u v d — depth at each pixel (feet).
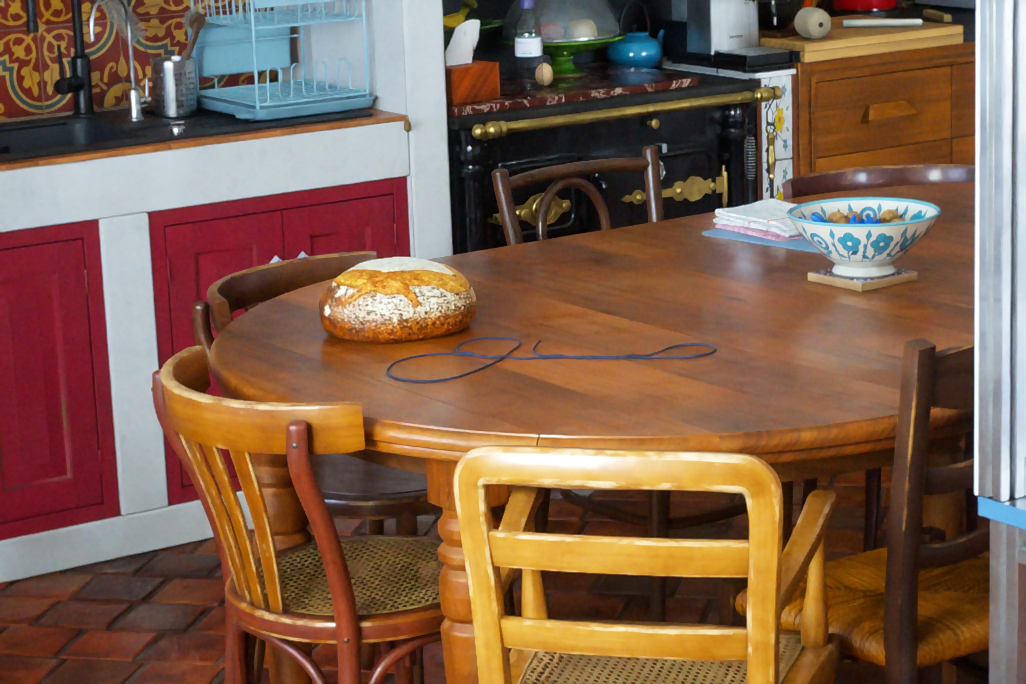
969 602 11.789
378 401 11.773
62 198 17.102
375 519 15.080
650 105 19.330
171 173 17.513
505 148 18.969
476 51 20.599
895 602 11.227
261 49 19.340
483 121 18.736
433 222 18.744
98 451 17.587
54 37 18.979
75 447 17.499
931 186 16.829
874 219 14.077
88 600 16.986
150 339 17.640
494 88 19.106
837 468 11.469
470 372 12.225
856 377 11.889
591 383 11.959
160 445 17.822
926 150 21.488
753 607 10.219
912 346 10.779
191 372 12.417
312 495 11.362
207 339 13.957
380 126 18.359
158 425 17.787
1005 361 9.971
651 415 11.349
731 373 12.049
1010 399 10.064
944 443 13.483
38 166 16.984
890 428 11.151
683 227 15.730
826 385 11.760
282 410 11.326
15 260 17.025
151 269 17.557
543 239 15.827
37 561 17.456
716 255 14.834
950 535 13.602
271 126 18.030
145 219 17.464
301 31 19.423
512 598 14.631
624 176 19.514
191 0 18.877
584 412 11.442
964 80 21.589
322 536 11.484
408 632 11.822
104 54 19.222
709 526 18.047
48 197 17.046
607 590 16.747
